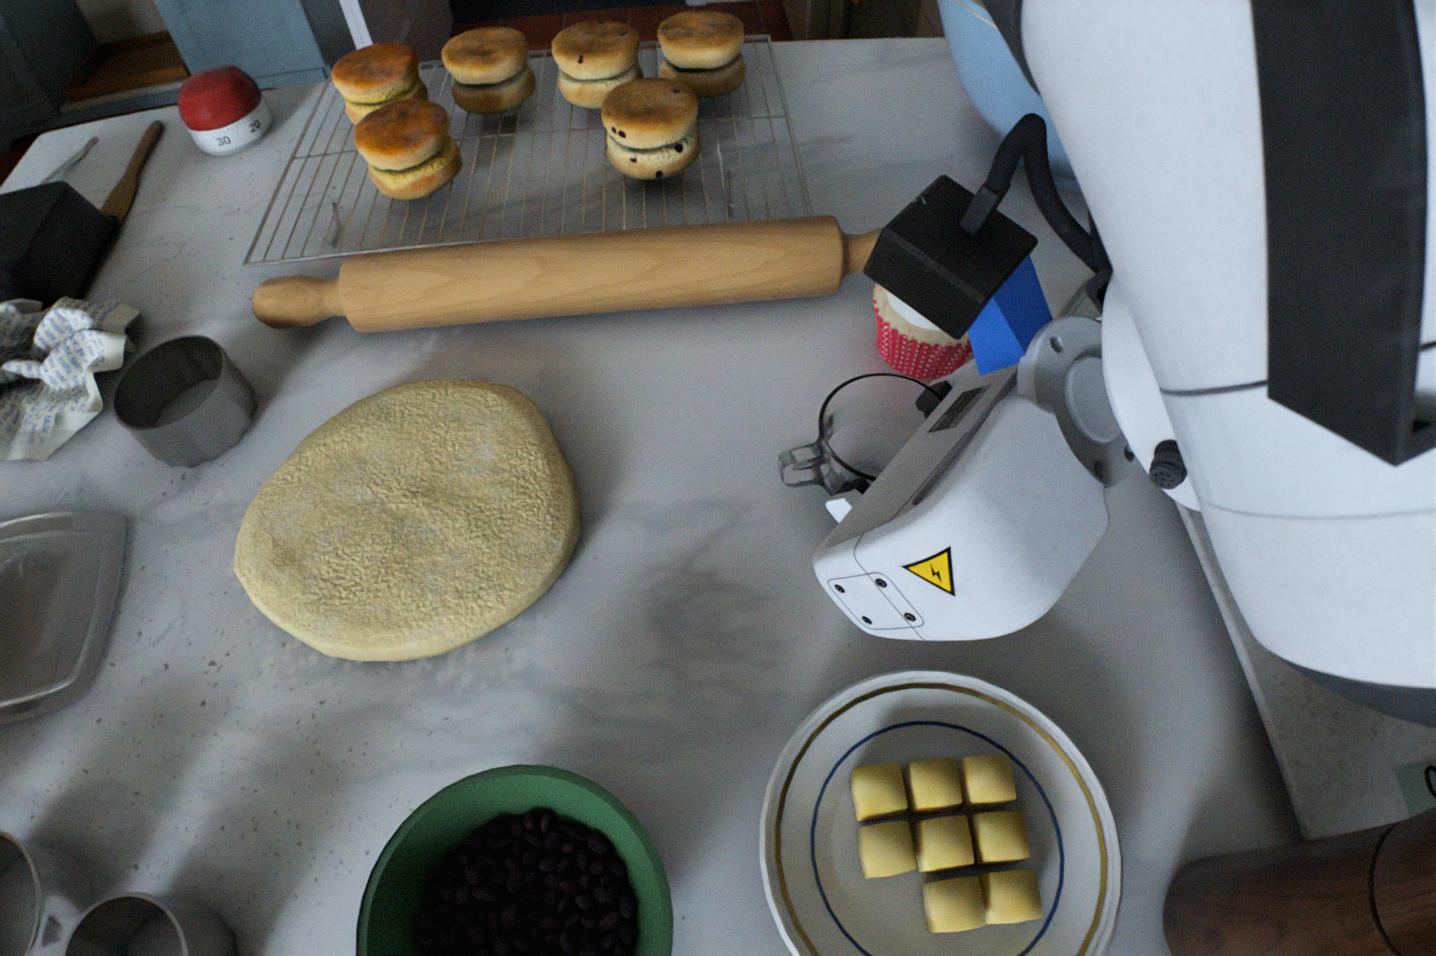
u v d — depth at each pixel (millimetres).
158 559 384
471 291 433
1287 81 70
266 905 293
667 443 414
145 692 344
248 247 521
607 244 434
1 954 274
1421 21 63
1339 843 204
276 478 386
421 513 369
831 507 336
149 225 544
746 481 399
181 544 388
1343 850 199
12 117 2219
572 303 444
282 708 339
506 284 433
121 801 315
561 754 326
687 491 397
